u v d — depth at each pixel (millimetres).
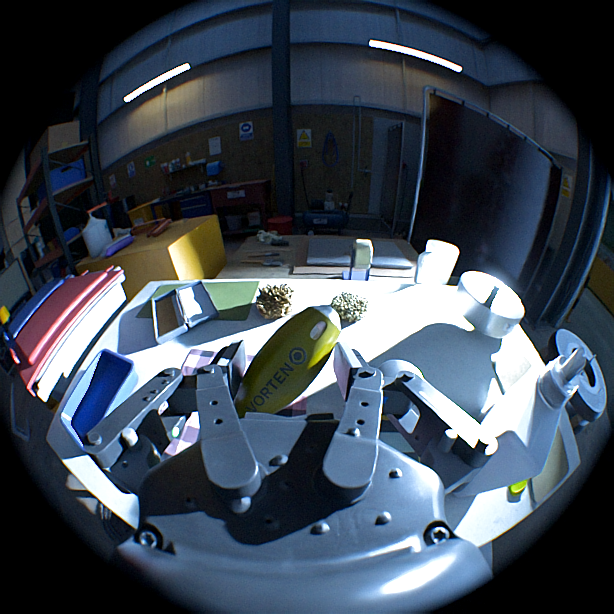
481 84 1206
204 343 416
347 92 2010
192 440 251
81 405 236
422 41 962
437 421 59
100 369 316
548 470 106
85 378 268
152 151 2364
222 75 1731
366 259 662
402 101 1971
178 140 2322
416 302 518
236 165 2721
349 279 767
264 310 456
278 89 1657
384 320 467
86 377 271
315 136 2412
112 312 518
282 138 2137
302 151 2578
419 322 458
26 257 1094
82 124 1144
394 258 947
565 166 663
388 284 586
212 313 487
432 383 328
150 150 2342
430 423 62
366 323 461
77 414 216
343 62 1620
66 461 123
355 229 3380
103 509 326
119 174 2513
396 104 2031
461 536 104
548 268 1383
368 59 1517
